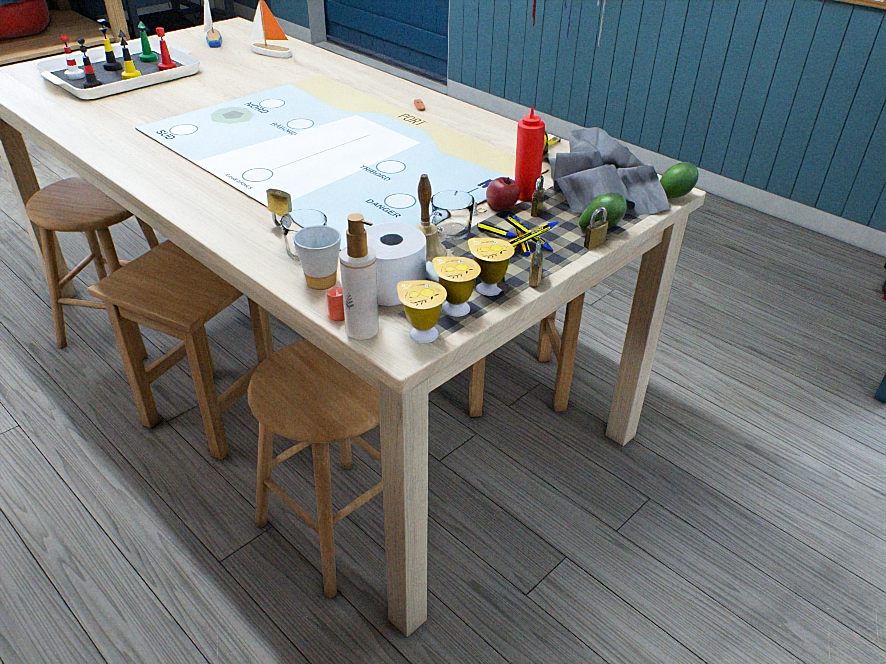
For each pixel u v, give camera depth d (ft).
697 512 6.222
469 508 6.215
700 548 5.941
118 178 5.452
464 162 5.712
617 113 11.259
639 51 10.591
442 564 5.786
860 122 8.982
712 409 7.199
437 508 6.210
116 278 6.090
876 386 7.498
